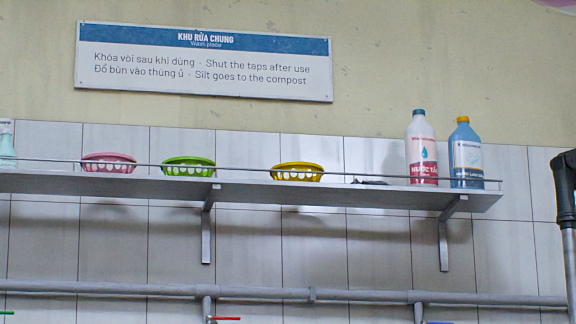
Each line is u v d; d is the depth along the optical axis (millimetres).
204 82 4219
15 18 4184
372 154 4254
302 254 4103
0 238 3944
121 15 4255
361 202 4067
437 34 4447
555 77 4479
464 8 4498
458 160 4100
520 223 4274
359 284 4107
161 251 4023
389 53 4391
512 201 4293
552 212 4307
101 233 4006
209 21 4306
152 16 4274
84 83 4142
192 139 4157
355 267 4122
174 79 4203
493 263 4212
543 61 4490
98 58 4178
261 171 4165
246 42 4291
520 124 4397
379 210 4197
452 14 4482
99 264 3974
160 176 3843
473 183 4086
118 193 3945
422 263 4167
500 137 4368
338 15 4400
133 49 4210
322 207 4165
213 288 3958
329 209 4167
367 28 4405
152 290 3926
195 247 4047
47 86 4132
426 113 4346
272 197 4007
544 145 4389
